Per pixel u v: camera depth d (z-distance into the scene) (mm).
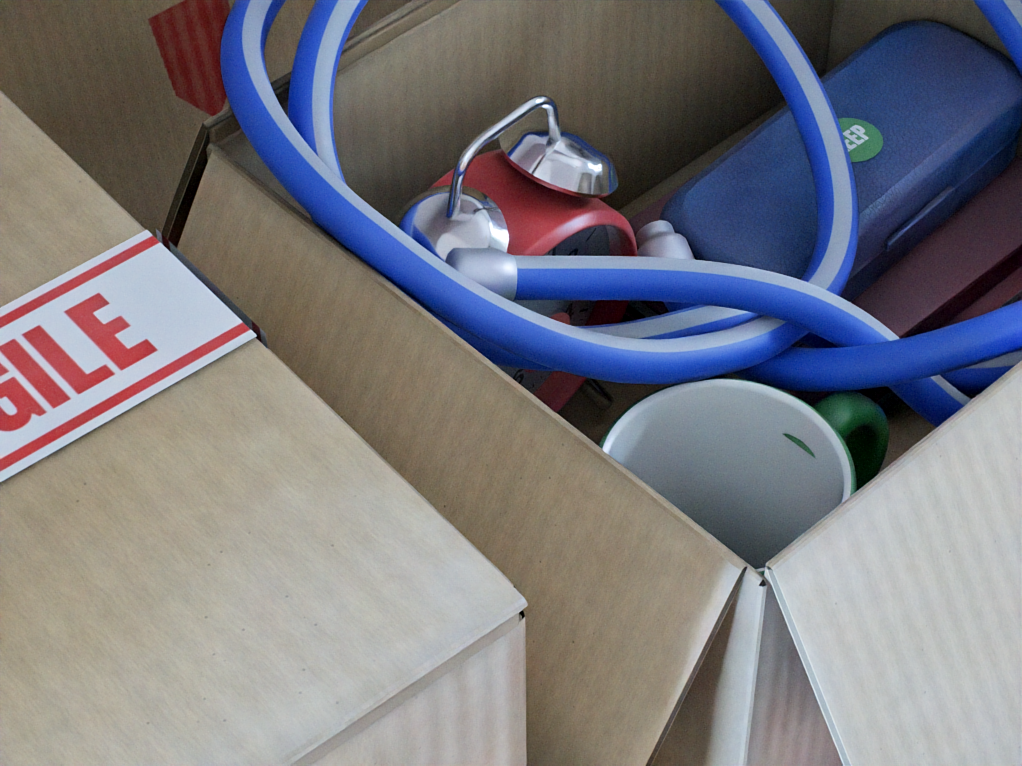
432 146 826
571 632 667
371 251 705
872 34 957
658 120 920
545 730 677
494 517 681
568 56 853
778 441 750
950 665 663
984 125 870
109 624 519
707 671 675
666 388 738
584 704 667
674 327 754
